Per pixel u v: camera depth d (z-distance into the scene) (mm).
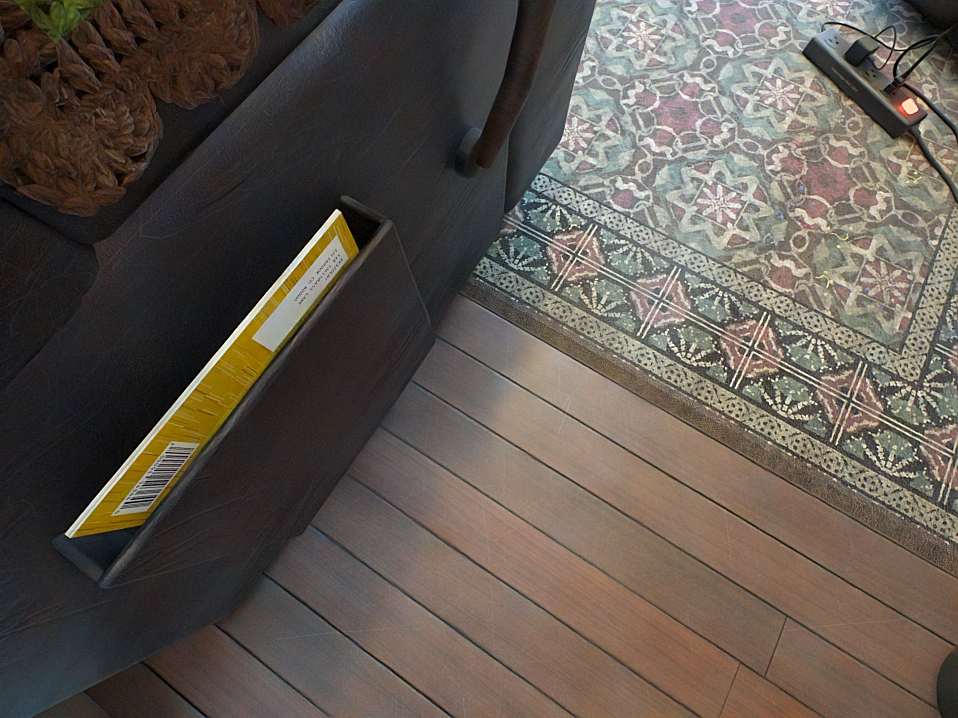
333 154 252
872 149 759
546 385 644
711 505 593
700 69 816
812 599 559
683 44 835
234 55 166
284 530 387
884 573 567
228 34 160
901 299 675
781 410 625
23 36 117
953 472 598
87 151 142
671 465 609
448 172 390
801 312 669
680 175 745
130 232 179
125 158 153
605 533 583
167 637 392
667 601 559
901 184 738
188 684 535
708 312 670
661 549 577
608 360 648
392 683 534
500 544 580
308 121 224
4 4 111
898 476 597
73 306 172
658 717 522
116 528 209
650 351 652
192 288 215
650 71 815
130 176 157
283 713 526
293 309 242
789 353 650
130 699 531
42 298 161
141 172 160
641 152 760
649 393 637
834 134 769
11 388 168
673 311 671
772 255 699
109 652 321
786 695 528
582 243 707
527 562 573
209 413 225
